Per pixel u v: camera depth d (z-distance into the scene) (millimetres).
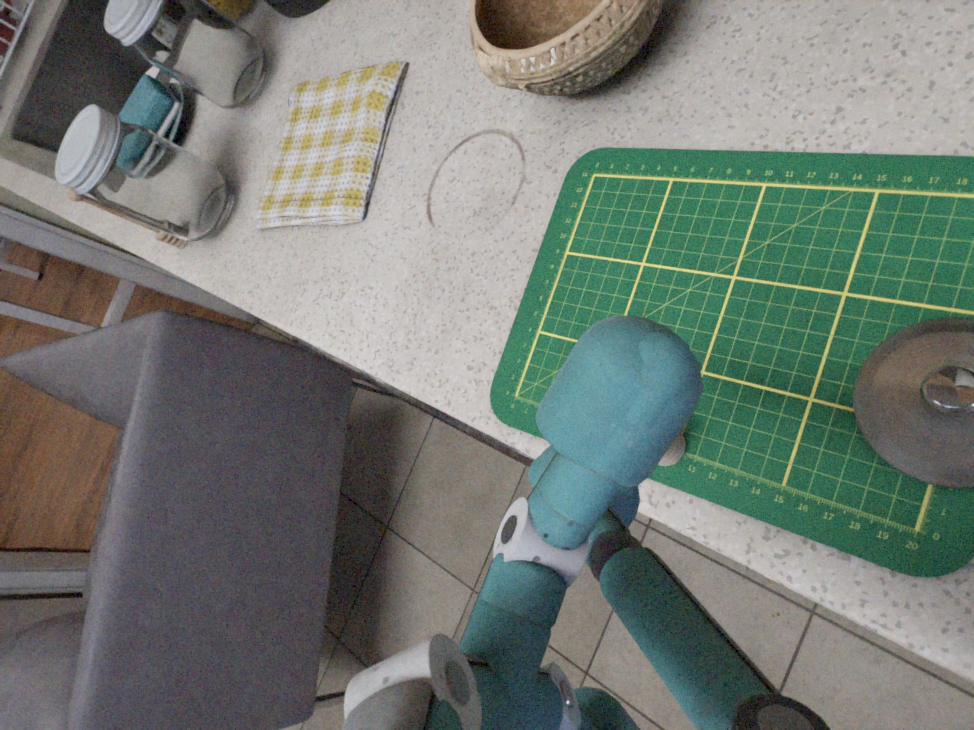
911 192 278
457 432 1555
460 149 455
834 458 269
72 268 3230
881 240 280
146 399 1013
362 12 576
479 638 106
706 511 295
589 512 107
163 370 1035
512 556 109
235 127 658
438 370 412
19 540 2773
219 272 601
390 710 78
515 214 409
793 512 272
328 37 599
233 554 1089
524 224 403
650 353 101
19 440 3051
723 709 100
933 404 232
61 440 2791
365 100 513
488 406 382
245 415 1138
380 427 1708
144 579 971
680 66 367
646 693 1154
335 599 1640
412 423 1646
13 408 3196
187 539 1028
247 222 596
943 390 231
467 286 417
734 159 330
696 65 361
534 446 357
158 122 708
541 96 423
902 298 270
